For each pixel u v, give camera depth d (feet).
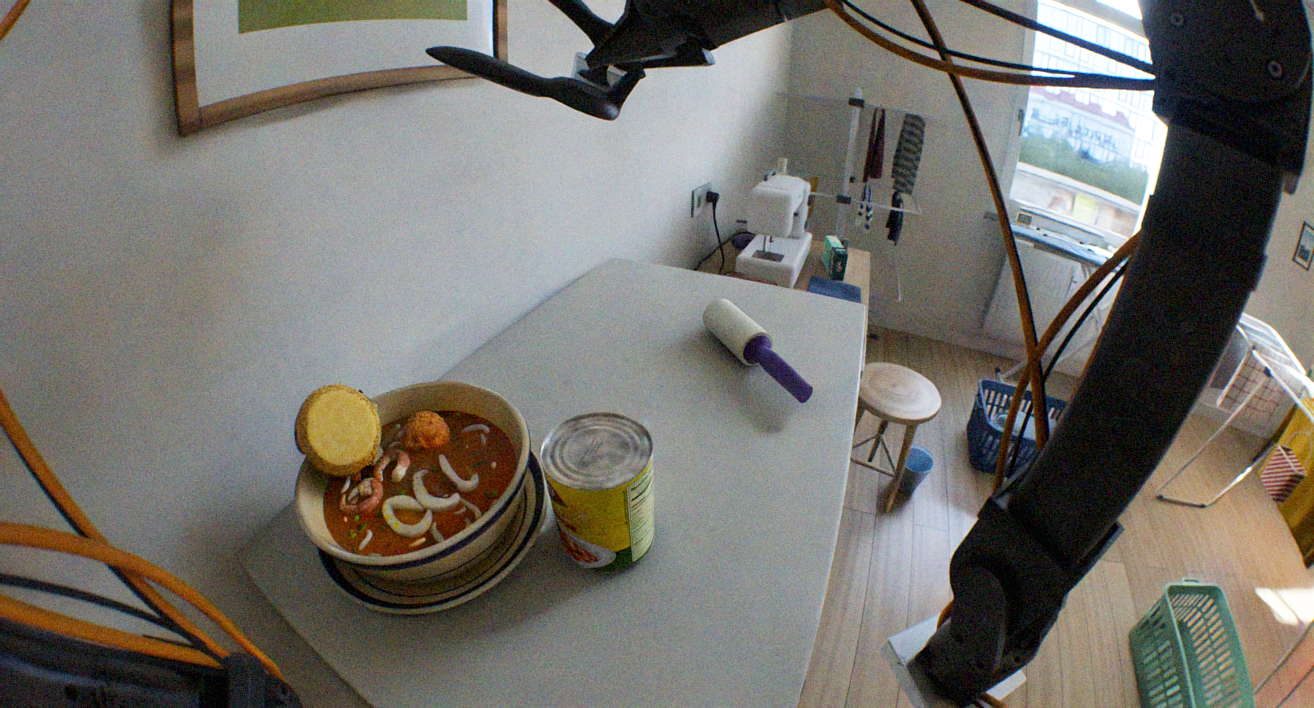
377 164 1.248
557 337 2.025
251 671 0.332
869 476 5.450
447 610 0.927
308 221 1.071
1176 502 4.415
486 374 1.767
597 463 0.955
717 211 4.966
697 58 1.172
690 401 1.668
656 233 3.578
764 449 1.465
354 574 0.902
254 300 0.958
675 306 2.312
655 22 0.857
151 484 0.670
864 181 5.772
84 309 0.451
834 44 6.507
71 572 0.363
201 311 0.798
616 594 1.017
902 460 4.563
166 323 0.697
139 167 0.514
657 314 2.233
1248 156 0.184
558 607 0.974
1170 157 0.279
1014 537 0.556
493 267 1.965
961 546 0.670
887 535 4.663
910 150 5.217
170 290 0.693
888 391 4.458
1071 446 0.478
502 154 1.803
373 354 1.445
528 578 1.035
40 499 0.309
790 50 6.817
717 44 1.015
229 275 0.862
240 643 0.349
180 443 0.768
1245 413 3.286
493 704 0.749
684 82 3.309
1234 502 4.051
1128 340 0.384
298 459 1.188
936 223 7.463
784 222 3.806
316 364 1.217
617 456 0.975
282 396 1.106
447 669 0.799
